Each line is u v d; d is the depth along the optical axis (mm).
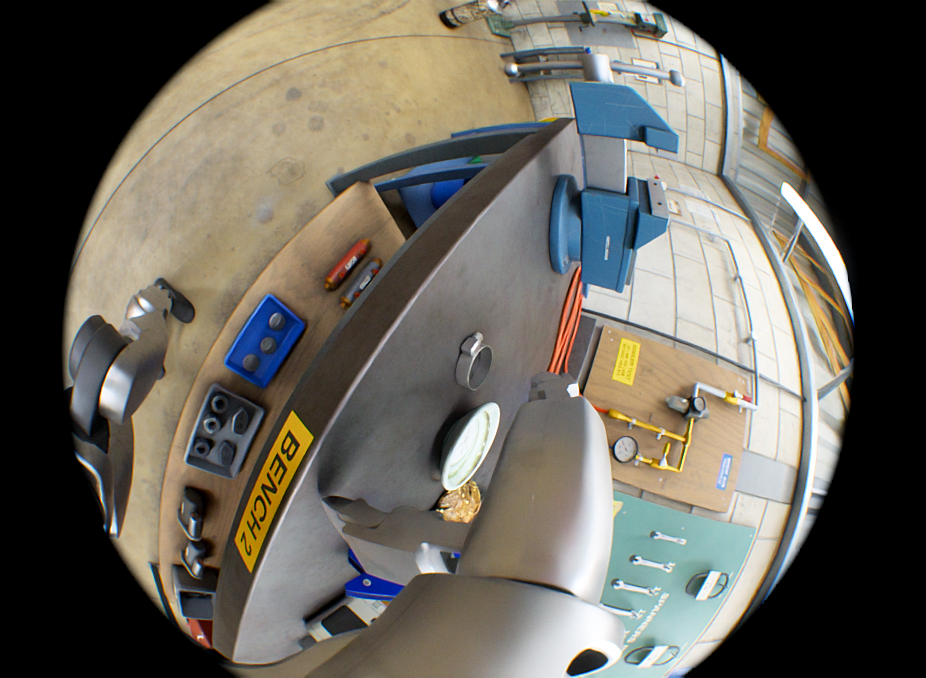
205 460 448
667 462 511
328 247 696
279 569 85
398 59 603
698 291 734
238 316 512
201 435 440
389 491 167
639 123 124
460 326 183
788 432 263
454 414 218
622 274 310
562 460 58
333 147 682
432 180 725
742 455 382
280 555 86
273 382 660
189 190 314
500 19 708
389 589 115
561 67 126
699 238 854
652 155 1481
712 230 837
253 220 571
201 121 197
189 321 465
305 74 379
